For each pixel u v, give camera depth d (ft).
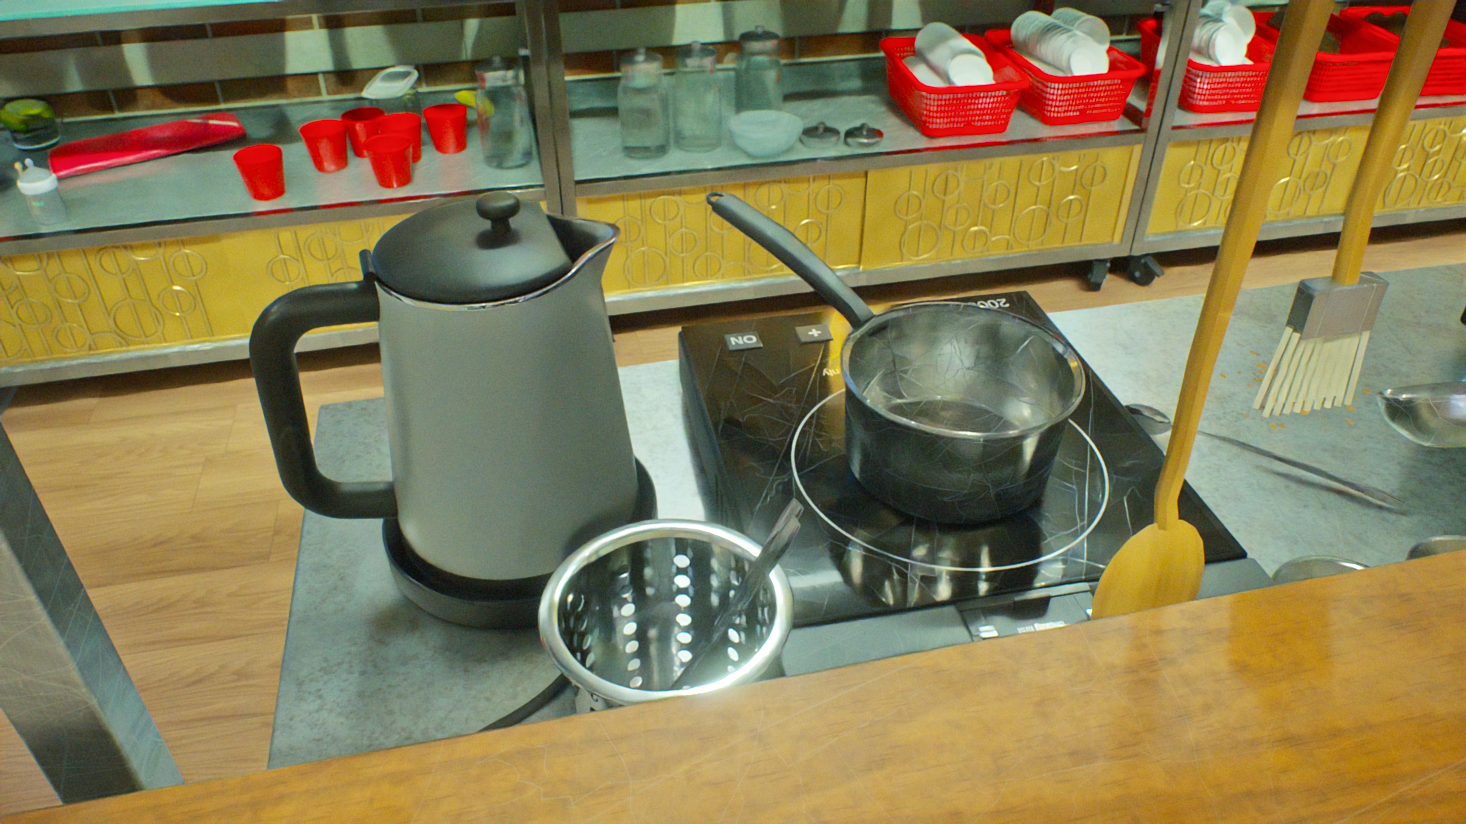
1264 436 2.638
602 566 1.697
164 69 8.401
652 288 8.088
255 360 1.885
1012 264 8.618
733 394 2.436
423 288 1.802
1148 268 8.927
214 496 6.866
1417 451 2.587
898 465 2.025
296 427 1.980
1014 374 2.283
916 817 0.986
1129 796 1.002
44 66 8.189
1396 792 1.003
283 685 2.014
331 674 2.036
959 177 8.064
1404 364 2.899
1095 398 2.421
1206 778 1.018
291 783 1.015
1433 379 2.840
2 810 5.005
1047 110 8.193
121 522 6.662
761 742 1.054
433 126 7.683
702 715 1.080
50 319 7.175
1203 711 1.082
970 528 2.069
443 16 8.701
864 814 0.989
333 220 7.150
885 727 1.068
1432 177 9.119
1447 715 1.075
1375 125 1.119
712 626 1.705
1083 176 8.305
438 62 8.915
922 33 8.526
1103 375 2.857
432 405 1.909
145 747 1.107
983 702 1.093
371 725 1.941
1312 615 1.187
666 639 1.851
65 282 7.054
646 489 2.379
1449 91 8.846
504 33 8.833
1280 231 9.044
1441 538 2.158
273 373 1.898
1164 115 8.120
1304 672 1.122
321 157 7.488
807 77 9.193
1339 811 0.987
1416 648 1.147
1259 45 8.697
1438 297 3.196
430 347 1.847
